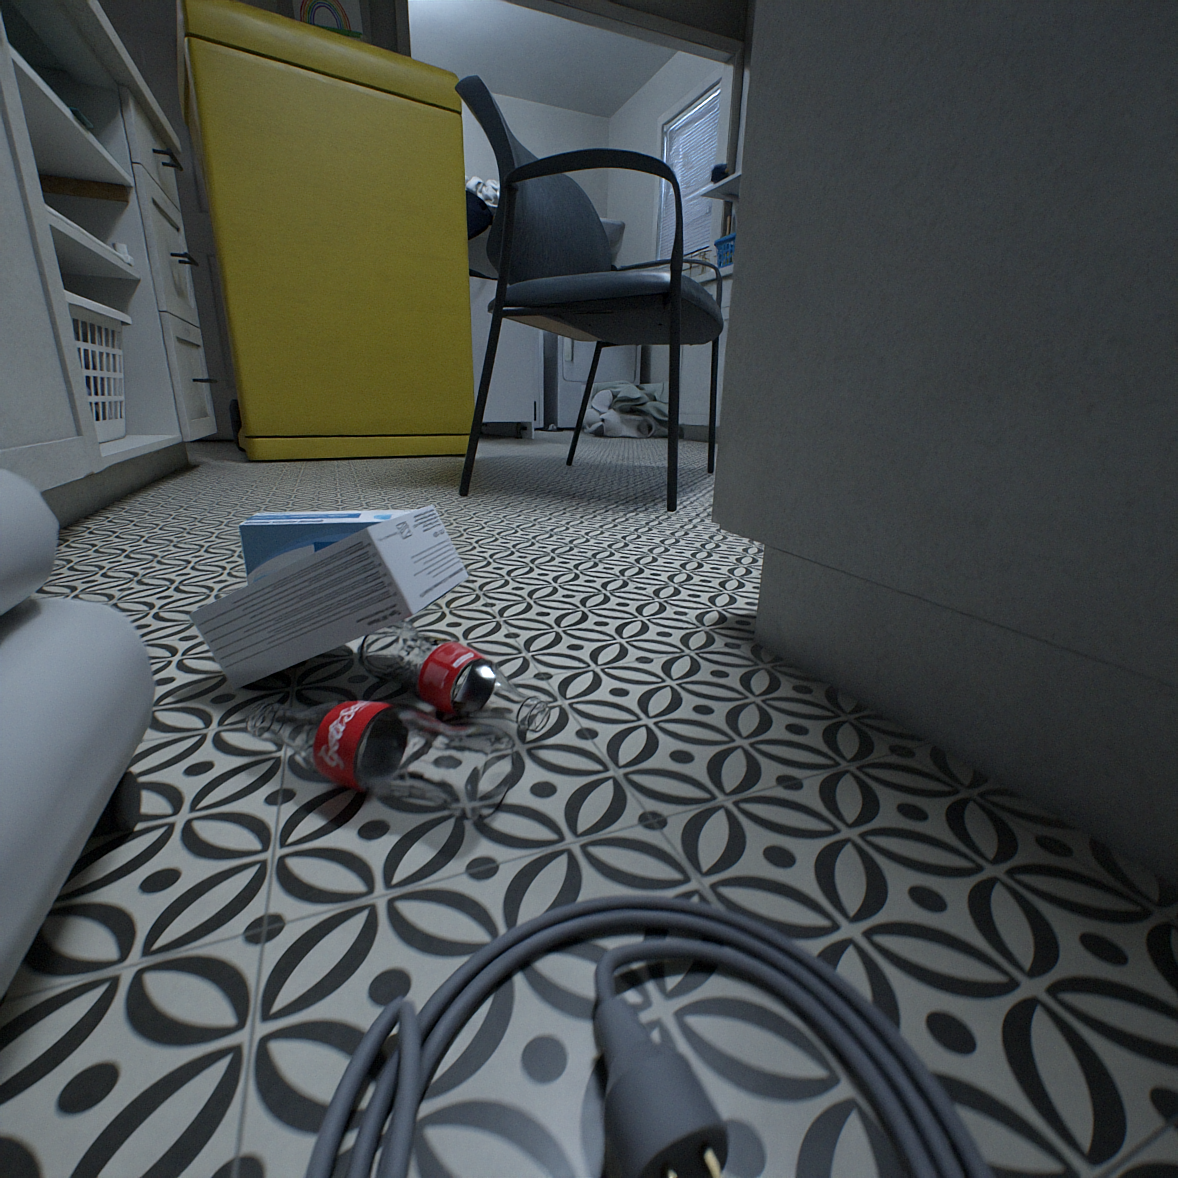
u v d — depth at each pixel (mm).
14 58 845
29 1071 207
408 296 2116
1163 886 299
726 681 509
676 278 1143
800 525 518
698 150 3855
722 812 346
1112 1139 195
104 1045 215
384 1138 187
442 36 3808
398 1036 221
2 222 739
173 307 1525
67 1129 191
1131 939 269
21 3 1019
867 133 419
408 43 2745
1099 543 314
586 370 4479
